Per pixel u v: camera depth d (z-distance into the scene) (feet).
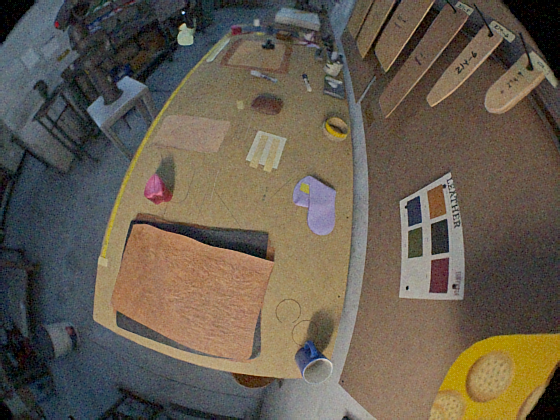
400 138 1.193
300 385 1.976
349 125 2.140
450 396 0.240
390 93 1.062
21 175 3.653
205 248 1.528
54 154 3.330
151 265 1.448
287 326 1.496
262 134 1.920
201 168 1.750
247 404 3.437
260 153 1.851
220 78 2.124
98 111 1.853
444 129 0.714
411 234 0.993
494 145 0.365
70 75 2.230
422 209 0.919
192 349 1.323
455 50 0.385
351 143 2.058
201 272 1.495
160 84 5.575
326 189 1.776
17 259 2.435
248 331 1.420
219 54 2.315
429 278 0.762
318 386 1.549
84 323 3.265
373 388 0.828
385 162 1.411
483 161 0.455
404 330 0.828
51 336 1.958
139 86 2.031
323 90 2.215
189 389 3.366
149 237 1.502
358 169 1.968
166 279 1.439
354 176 2.052
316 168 1.896
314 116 2.094
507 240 0.316
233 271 1.530
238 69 2.216
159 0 0.593
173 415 2.986
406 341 0.774
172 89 5.528
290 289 1.579
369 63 1.637
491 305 0.329
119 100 1.932
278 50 2.476
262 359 1.395
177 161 1.741
